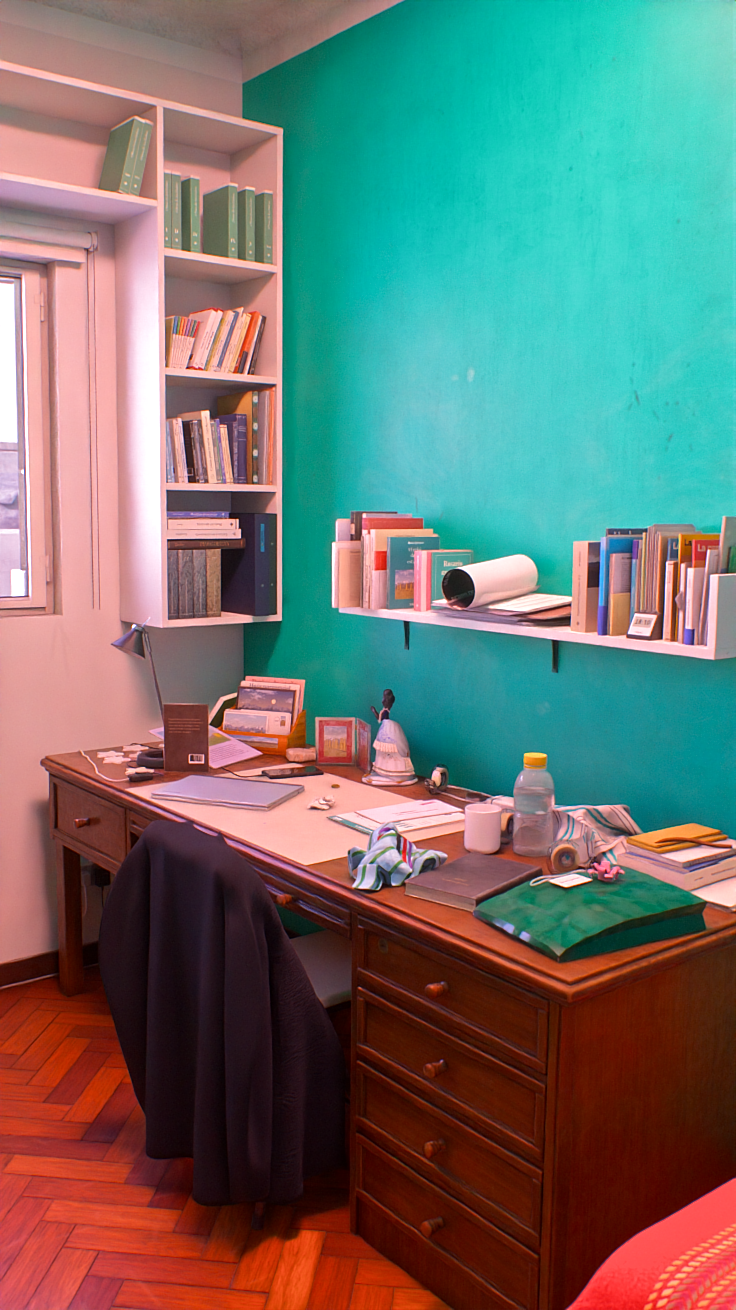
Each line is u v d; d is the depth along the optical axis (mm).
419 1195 2176
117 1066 3054
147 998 2483
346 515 3453
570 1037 1869
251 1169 2245
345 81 3312
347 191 3341
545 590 2845
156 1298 2149
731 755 2458
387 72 3166
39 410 3476
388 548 2968
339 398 3439
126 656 3690
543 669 2869
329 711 3591
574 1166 1922
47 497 3535
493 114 2866
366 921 2234
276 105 3586
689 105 2421
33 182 3066
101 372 3537
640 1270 1427
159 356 3346
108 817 3128
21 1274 2210
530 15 2747
